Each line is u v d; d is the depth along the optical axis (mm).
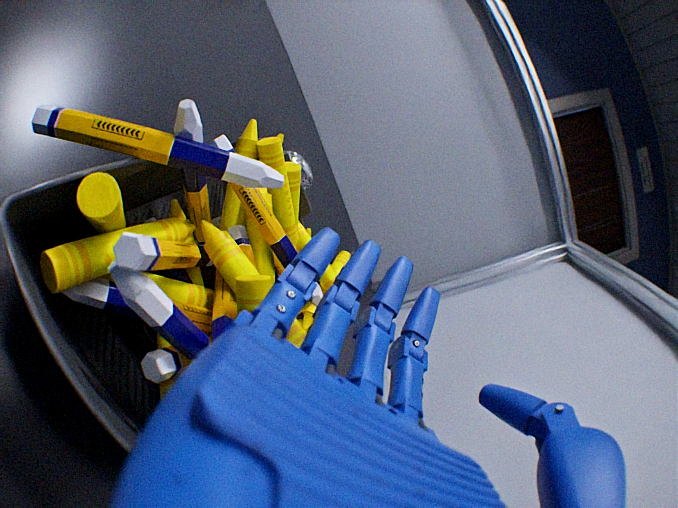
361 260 136
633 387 226
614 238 1096
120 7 167
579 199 1112
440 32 579
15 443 57
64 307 108
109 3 154
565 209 590
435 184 692
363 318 130
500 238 688
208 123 284
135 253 79
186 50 265
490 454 274
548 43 931
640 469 129
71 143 130
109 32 158
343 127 702
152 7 212
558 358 361
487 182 660
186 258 123
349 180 736
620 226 1072
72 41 123
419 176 695
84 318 118
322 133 718
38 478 58
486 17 536
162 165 130
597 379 280
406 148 684
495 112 608
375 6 592
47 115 73
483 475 54
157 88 215
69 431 88
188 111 104
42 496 54
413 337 130
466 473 51
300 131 585
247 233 180
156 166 125
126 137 94
